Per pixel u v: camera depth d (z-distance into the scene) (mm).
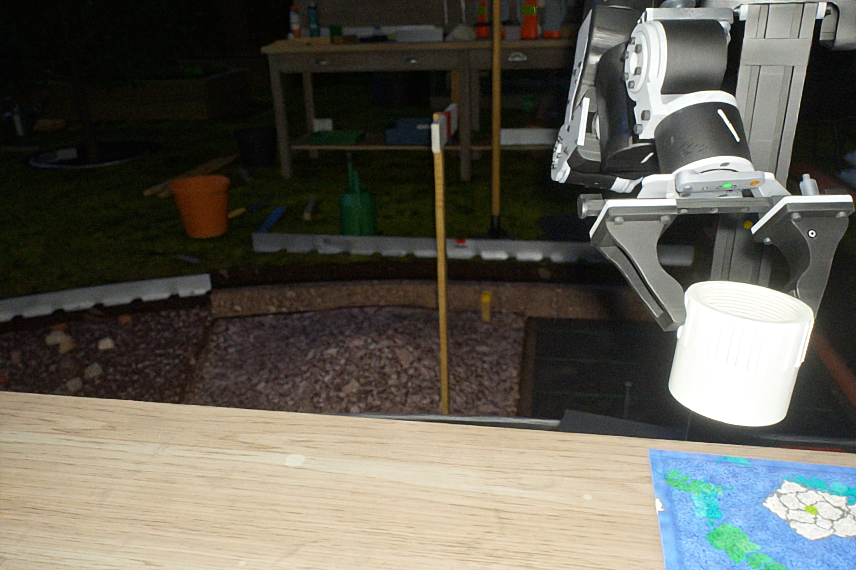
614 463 470
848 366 3027
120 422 537
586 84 697
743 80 697
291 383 2461
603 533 411
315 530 421
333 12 4888
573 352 2752
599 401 2419
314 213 3948
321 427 521
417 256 3248
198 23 9674
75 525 432
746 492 434
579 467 468
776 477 446
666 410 2356
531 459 477
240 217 3928
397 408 2337
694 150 438
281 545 410
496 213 3299
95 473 479
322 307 3154
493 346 2788
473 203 4025
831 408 2334
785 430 2228
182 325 2934
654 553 395
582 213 440
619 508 430
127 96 7248
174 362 2634
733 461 462
